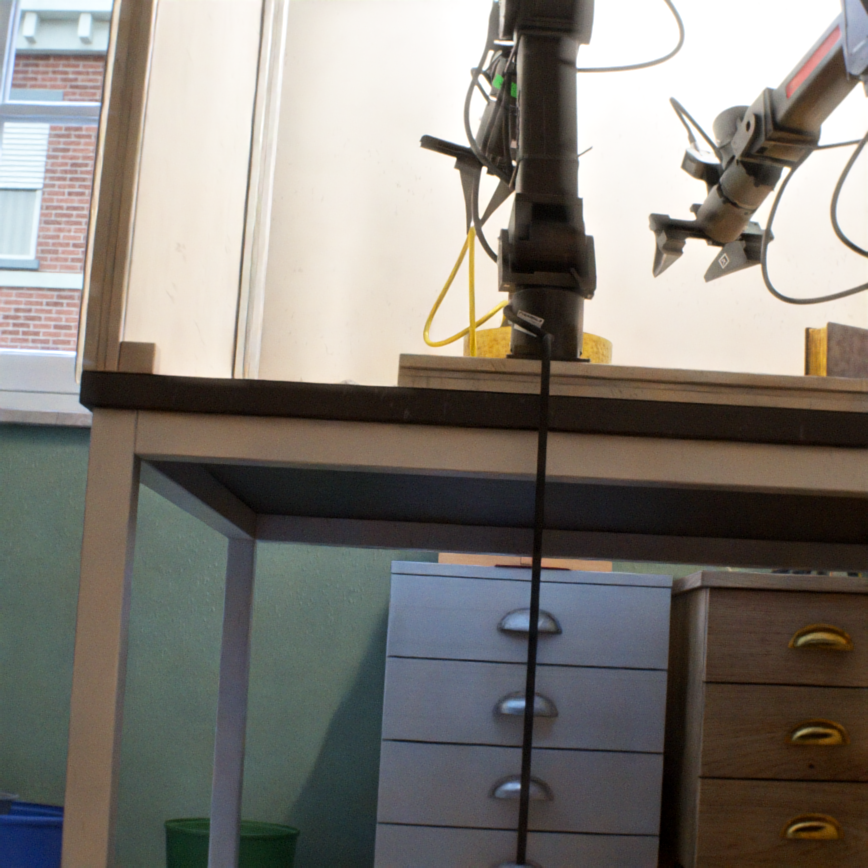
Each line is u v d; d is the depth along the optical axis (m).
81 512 2.998
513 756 2.462
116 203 1.297
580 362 1.288
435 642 2.490
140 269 1.522
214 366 2.054
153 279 1.626
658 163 2.268
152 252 1.600
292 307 2.238
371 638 2.958
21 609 2.972
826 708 2.341
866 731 2.335
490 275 2.244
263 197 2.225
